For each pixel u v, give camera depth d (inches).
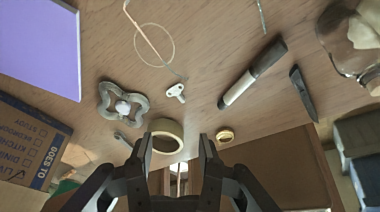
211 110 13.62
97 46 10.04
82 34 9.55
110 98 13.30
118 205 29.18
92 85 12.39
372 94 6.08
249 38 9.14
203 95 12.46
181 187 102.90
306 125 17.43
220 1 7.94
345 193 62.15
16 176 12.71
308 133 16.84
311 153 16.14
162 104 13.45
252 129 15.16
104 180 4.19
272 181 17.01
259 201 3.96
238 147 20.34
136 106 13.81
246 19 8.45
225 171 5.05
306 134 16.92
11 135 13.08
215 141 17.02
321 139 69.73
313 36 8.86
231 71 10.77
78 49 10.02
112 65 10.98
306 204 15.03
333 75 10.53
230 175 4.92
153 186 25.28
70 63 10.52
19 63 10.76
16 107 13.75
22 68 11.04
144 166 5.24
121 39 9.63
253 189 4.25
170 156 20.08
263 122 14.34
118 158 21.37
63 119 15.80
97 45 10.00
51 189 93.98
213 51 9.83
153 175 26.07
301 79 10.39
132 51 10.15
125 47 9.98
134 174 4.42
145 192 3.71
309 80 10.91
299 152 16.61
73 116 15.36
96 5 8.39
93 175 4.30
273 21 8.44
